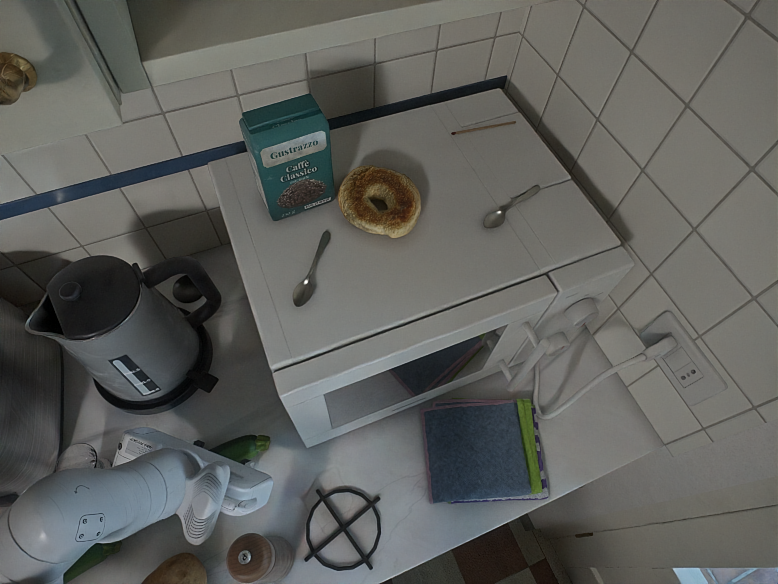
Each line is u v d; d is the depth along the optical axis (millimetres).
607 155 654
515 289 556
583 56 636
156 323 630
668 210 588
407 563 645
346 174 632
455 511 679
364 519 670
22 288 781
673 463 741
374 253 572
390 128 678
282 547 586
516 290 556
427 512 678
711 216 535
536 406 751
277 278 550
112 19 255
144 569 630
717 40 465
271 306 532
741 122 469
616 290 726
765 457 577
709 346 595
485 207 613
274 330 518
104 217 729
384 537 660
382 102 756
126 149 649
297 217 595
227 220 589
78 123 265
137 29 295
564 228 601
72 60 237
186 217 795
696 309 596
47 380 699
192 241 848
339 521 661
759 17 423
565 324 687
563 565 1437
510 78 804
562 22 651
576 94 672
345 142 661
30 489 373
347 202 574
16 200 643
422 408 749
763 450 577
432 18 331
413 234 588
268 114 489
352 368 503
